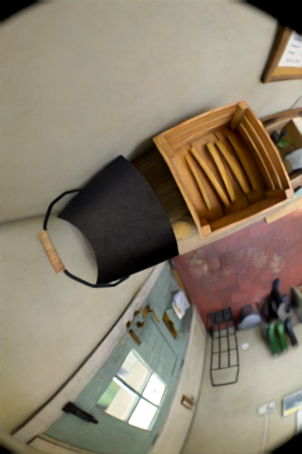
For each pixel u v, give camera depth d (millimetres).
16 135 164
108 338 577
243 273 1546
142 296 955
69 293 554
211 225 418
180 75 182
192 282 1834
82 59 94
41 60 62
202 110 343
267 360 833
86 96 175
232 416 421
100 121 262
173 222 542
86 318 562
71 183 480
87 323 553
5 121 120
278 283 1312
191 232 525
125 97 217
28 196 379
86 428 191
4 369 176
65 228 678
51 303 464
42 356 317
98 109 223
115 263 575
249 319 1325
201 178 457
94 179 455
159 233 501
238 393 673
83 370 389
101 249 640
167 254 435
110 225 598
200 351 1455
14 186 289
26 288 404
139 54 114
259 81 178
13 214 406
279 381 466
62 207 641
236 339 1325
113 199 539
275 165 261
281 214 594
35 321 373
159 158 504
